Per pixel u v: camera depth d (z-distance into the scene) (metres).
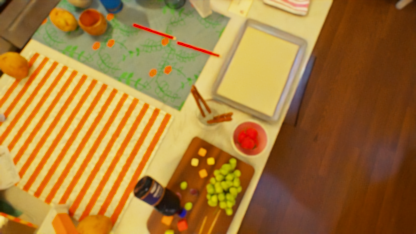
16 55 0.602
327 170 1.457
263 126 0.611
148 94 0.636
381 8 1.789
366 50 1.689
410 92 1.598
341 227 1.367
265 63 0.656
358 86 1.612
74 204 0.556
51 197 0.560
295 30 0.691
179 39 0.683
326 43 1.706
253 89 0.635
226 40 0.683
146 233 0.542
